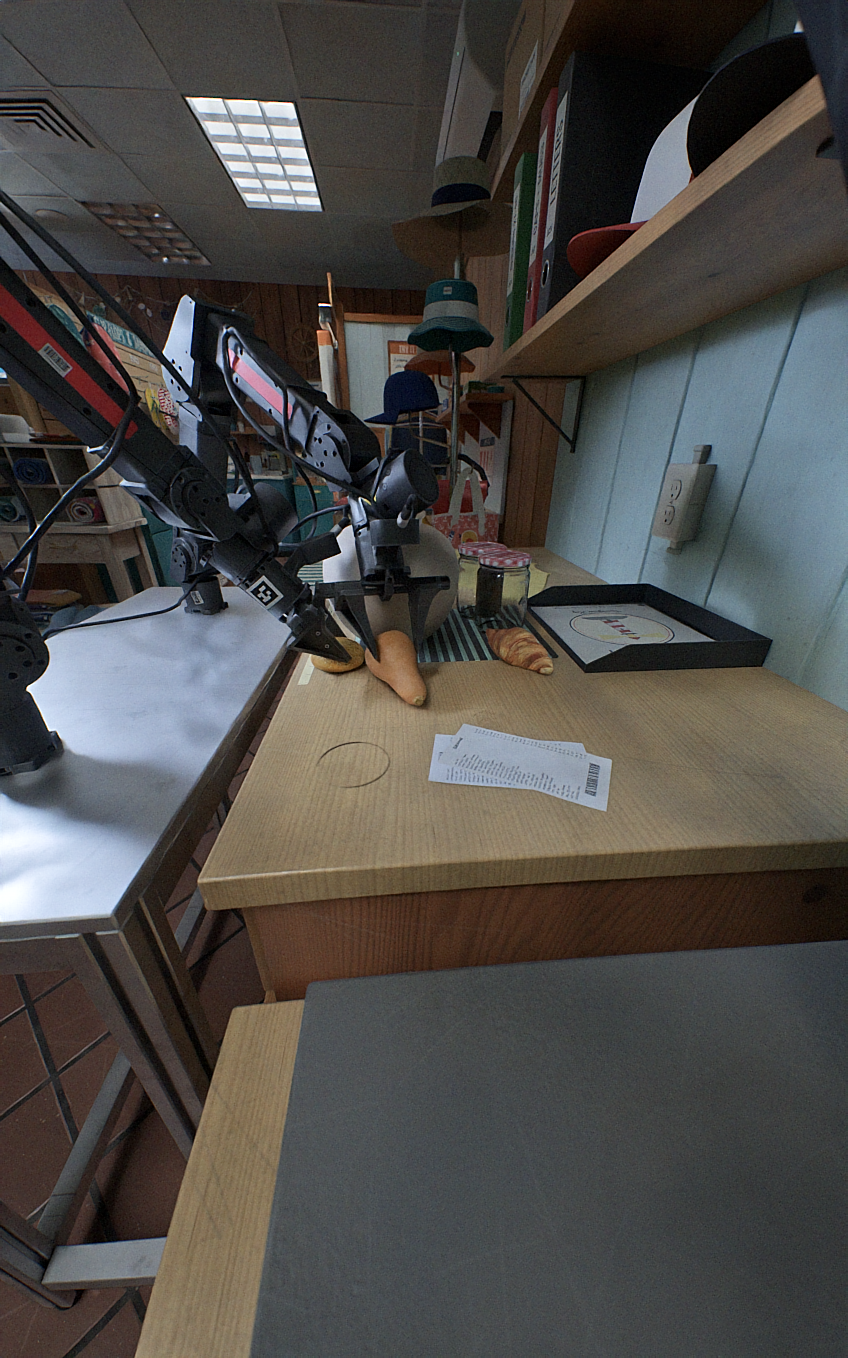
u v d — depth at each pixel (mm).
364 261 4224
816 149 303
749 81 305
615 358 934
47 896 288
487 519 1556
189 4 1802
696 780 396
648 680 574
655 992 257
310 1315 161
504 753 426
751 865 342
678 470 728
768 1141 203
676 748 439
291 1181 191
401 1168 194
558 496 1331
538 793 377
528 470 1609
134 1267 606
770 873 355
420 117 2452
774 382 595
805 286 551
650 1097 216
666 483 759
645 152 680
